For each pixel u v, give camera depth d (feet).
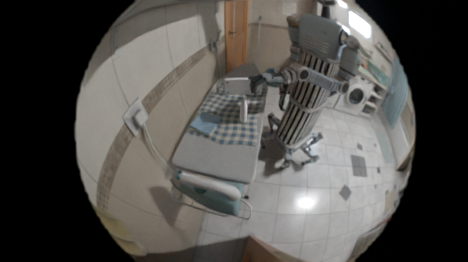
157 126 1.433
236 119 2.075
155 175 1.444
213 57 2.665
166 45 1.191
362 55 4.998
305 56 2.475
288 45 6.412
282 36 6.073
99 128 0.567
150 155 1.343
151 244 1.018
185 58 1.687
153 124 1.352
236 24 3.712
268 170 4.531
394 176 3.542
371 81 4.567
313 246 2.666
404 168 3.209
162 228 1.445
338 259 1.840
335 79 1.867
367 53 4.652
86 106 0.347
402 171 3.399
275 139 4.478
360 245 1.635
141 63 0.925
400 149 3.742
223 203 1.142
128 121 0.920
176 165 1.562
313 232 3.025
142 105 1.084
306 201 3.773
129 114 0.920
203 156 1.659
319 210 3.513
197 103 2.444
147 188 1.262
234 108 2.233
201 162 1.604
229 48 3.627
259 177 4.365
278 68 7.692
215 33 2.381
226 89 2.374
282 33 5.930
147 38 0.845
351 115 6.626
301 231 3.114
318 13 3.738
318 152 4.993
